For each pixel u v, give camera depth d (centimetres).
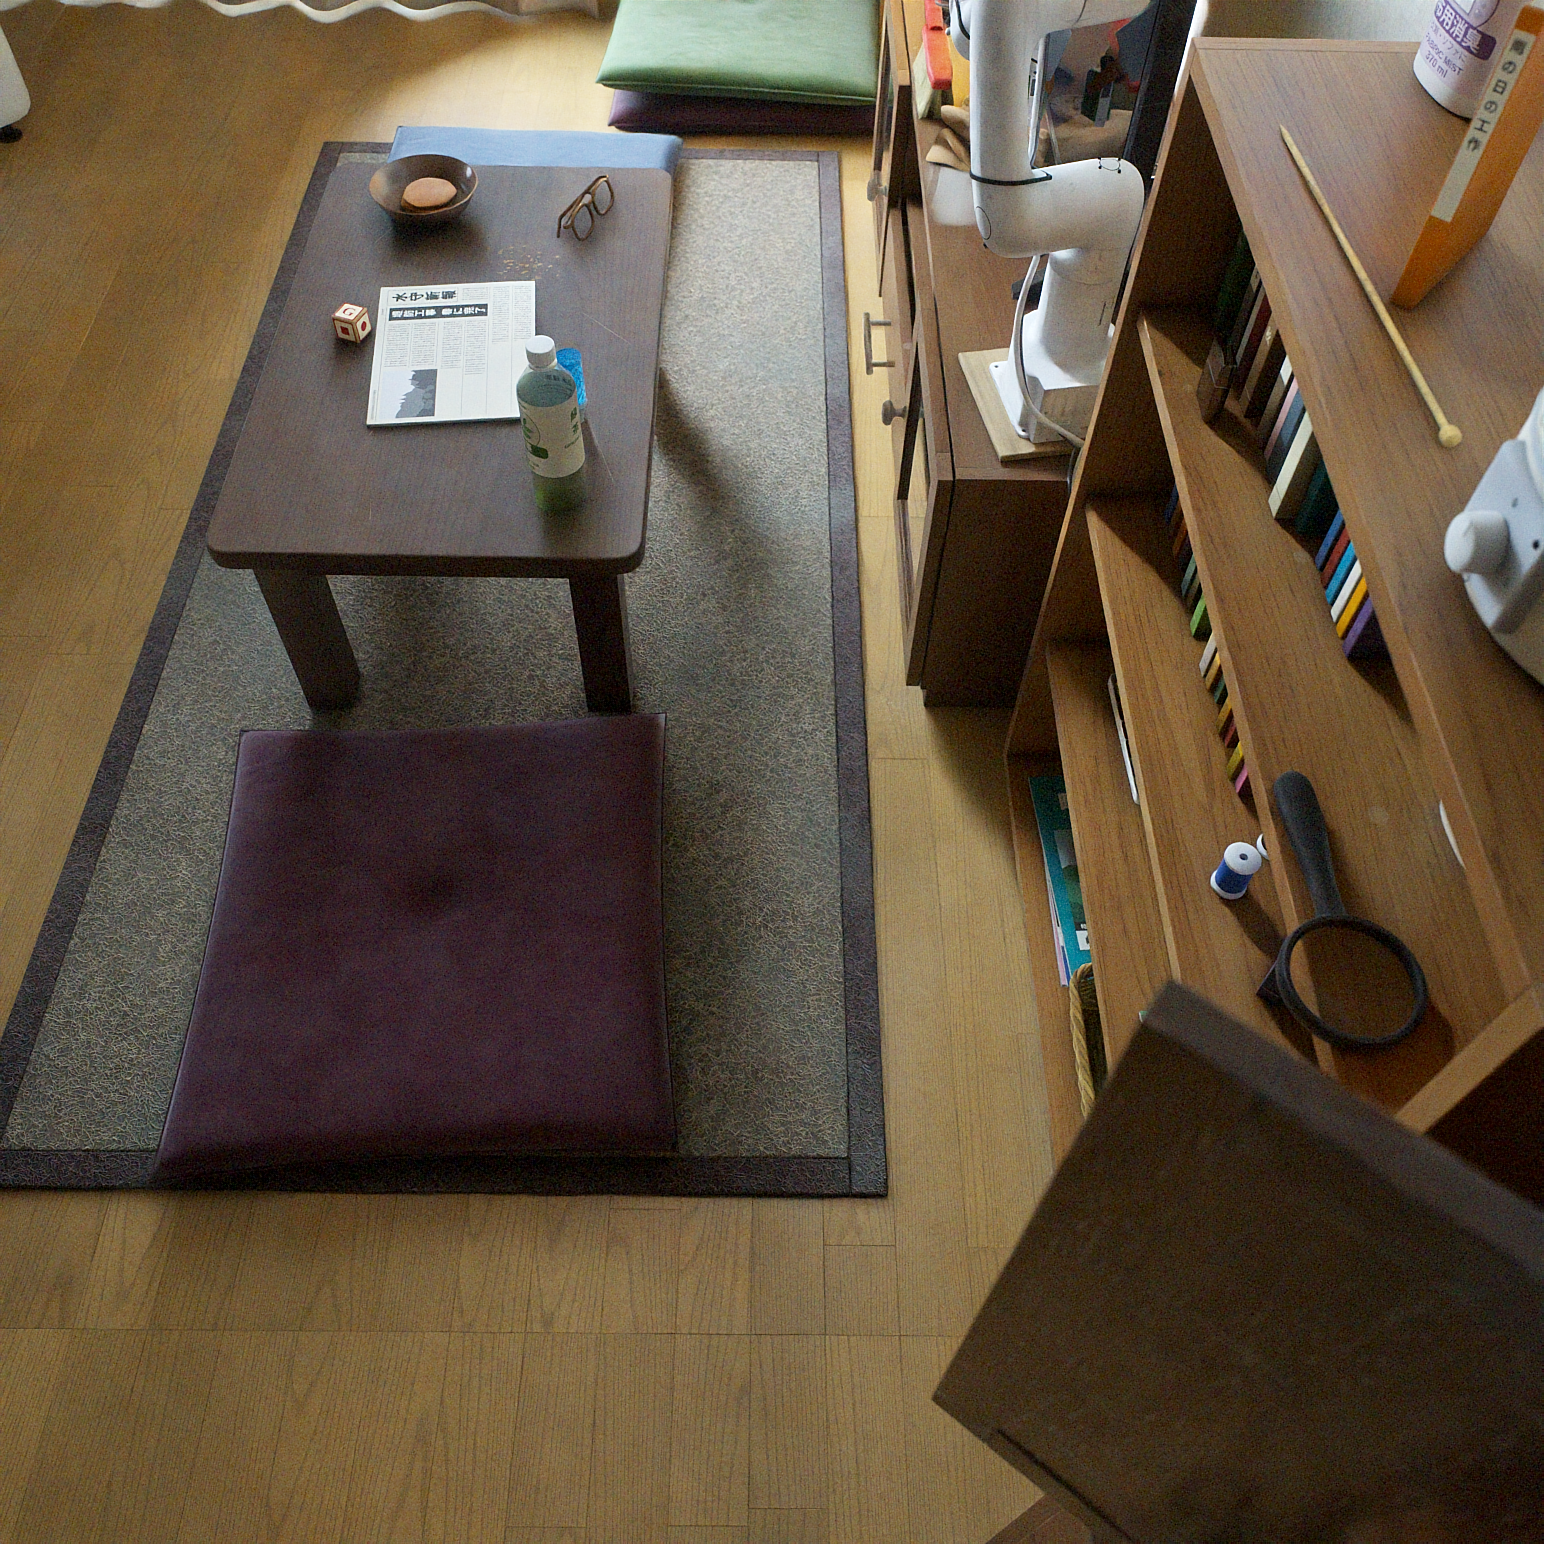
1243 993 104.2
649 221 192.0
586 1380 134.5
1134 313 119.0
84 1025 154.7
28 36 285.5
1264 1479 49.5
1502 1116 62.6
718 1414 132.9
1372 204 88.8
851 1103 150.9
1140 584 129.1
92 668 186.2
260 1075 144.9
